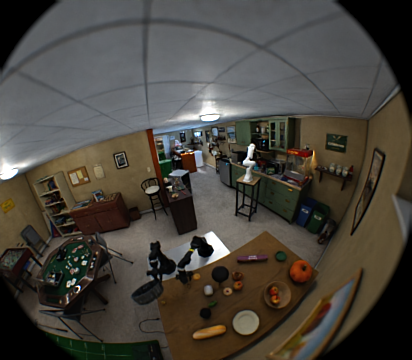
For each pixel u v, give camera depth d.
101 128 0.987
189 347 0.290
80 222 1.988
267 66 0.306
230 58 0.281
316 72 0.243
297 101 0.769
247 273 0.810
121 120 0.948
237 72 0.386
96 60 0.158
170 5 0.080
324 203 1.553
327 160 1.412
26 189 1.281
